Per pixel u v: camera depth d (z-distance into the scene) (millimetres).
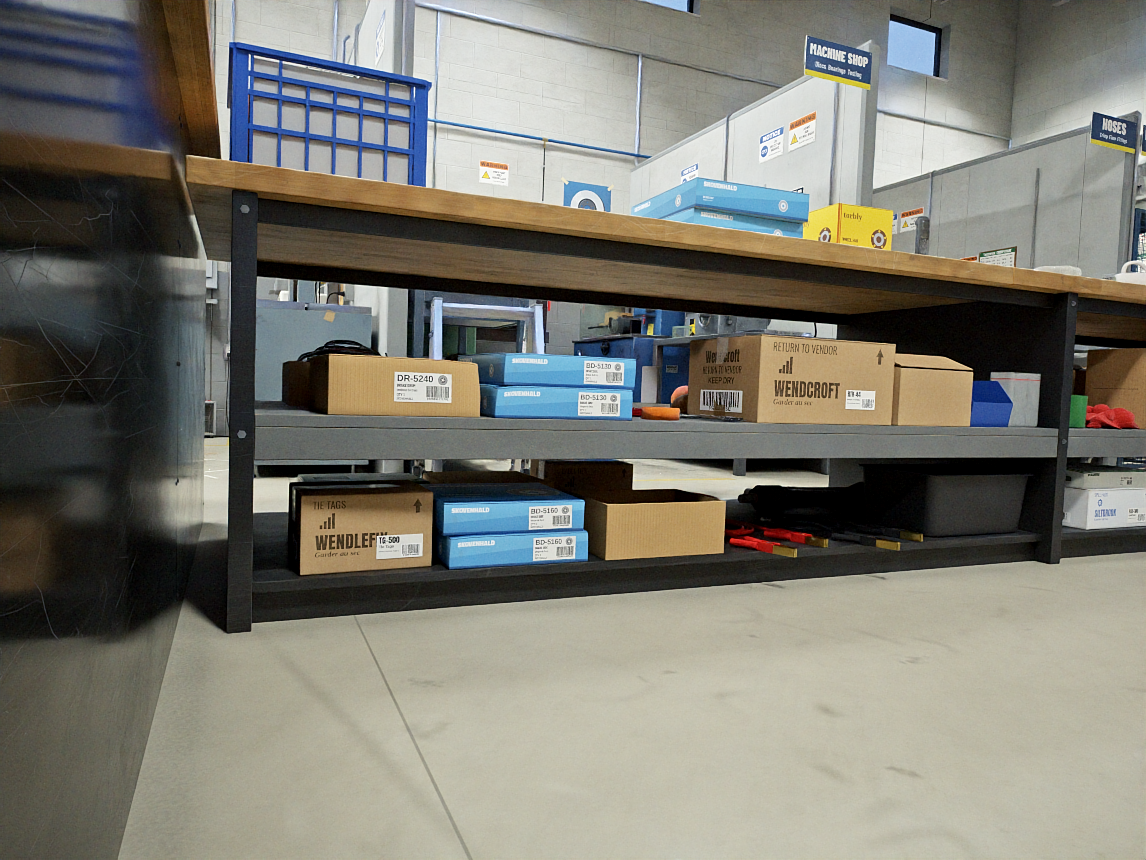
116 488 662
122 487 696
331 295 4566
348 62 4694
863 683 1206
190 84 1250
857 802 850
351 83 1539
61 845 469
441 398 1476
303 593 1424
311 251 1891
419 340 3440
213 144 1570
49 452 426
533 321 3072
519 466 3442
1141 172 7385
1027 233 5845
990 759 964
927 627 1516
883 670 1267
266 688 1104
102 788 612
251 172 1292
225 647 1265
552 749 949
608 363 1608
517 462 3432
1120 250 5222
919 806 846
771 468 4703
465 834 763
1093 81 7818
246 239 1304
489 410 1541
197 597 1543
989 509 2120
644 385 2445
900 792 875
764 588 1777
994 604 1708
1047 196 5703
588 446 1579
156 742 931
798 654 1331
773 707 1101
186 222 1451
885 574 1963
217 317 5629
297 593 1420
